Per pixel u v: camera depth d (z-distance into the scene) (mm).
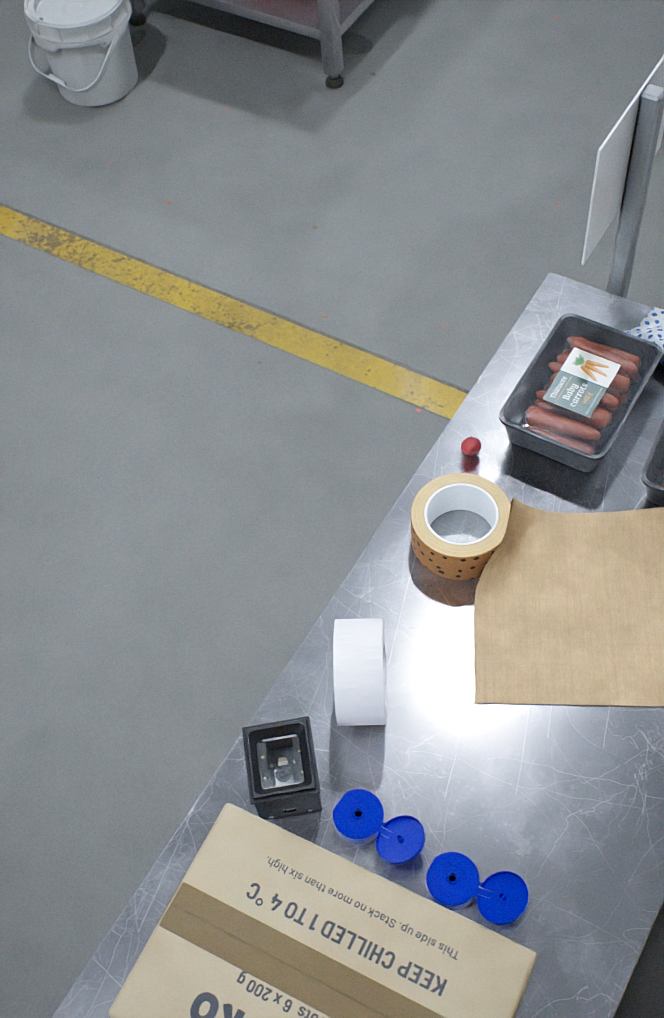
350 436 2322
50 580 2179
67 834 1899
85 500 2278
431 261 2583
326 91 2950
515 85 2912
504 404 1338
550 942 1051
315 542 2186
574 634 1223
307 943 960
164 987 948
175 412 2388
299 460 2297
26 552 2218
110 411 2402
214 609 2119
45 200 2788
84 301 2587
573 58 2957
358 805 1118
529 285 2522
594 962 1039
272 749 1170
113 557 2198
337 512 2221
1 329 2556
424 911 968
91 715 2017
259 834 1014
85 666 2071
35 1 2858
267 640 2076
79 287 2613
